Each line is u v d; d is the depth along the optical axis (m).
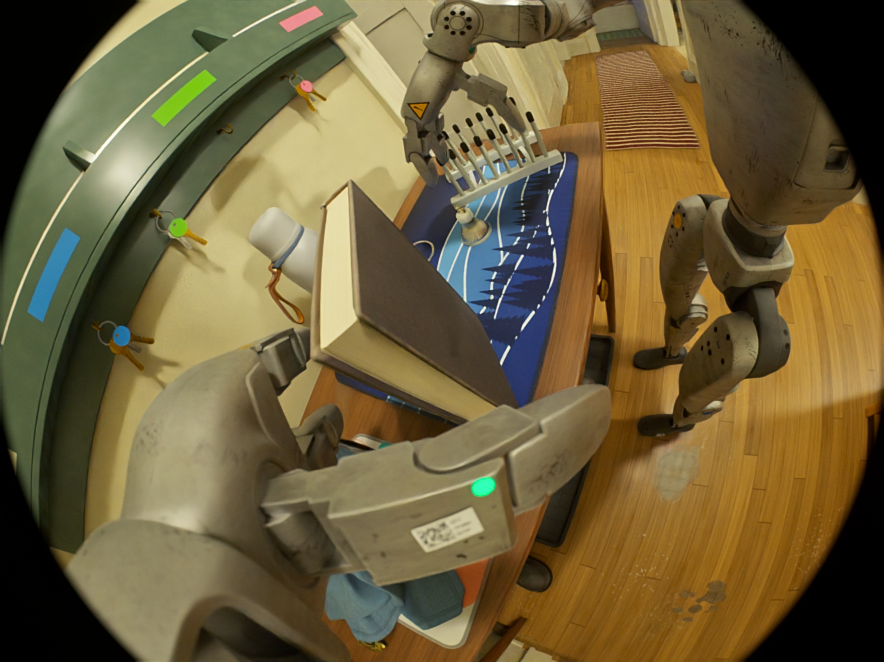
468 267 0.398
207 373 0.069
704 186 0.972
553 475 0.065
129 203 0.187
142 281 0.254
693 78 1.191
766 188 0.130
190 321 0.325
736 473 0.553
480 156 0.493
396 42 0.934
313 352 0.113
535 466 0.062
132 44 0.123
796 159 0.082
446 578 0.223
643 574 0.577
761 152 0.114
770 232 0.182
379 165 0.567
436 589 0.214
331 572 0.055
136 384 0.260
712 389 0.311
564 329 0.292
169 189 0.260
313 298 0.134
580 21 0.188
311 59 0.371
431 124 0.312
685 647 0.344
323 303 0.133
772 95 0.069
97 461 0.196
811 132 0.058
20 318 0.089
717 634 0.305
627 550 0.647
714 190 0.934
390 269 0.160
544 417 0.065
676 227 0.388
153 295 0.276
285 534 0.050
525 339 0.307
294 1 0.290
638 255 1.063
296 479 0.060
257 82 0.299
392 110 0.548
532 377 0.284
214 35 0.201
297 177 0.429
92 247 0.160
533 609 0.687
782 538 0.341
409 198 0.591
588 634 0.548
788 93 0.055
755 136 0.111
